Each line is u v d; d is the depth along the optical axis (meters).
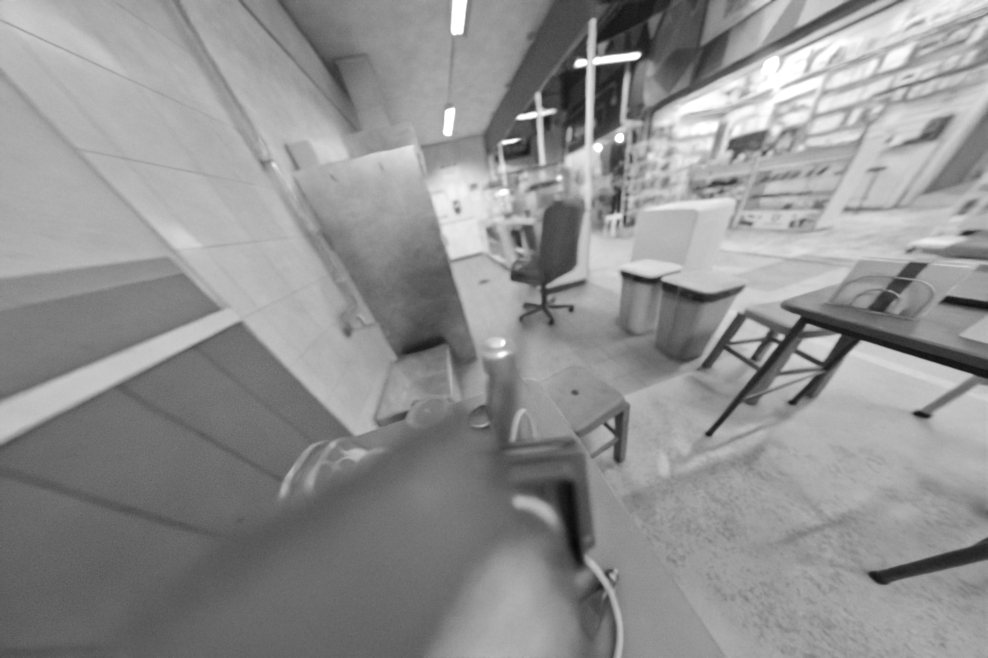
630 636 0.206
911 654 0.469
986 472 0.683
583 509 0.134
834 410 0.963
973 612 0.491
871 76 3.040
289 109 1.161
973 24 2.303
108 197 0.406
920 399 0.917
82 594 0.268
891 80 2.858
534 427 0.286
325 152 1.192
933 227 2.344
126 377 0.360
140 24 0.533
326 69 2.007
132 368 0.369
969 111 2.512
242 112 0.767
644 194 5.256
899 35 2.681
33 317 0.296
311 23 1.592
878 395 0.973
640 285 1.525
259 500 0.510
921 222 2.526
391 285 1.437
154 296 0.436
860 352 1.187
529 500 0.108
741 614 0.575
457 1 1.636
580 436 0.713
